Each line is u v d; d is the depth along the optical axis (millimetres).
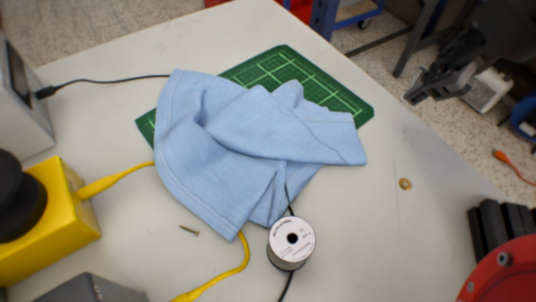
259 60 478
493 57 243
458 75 255
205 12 563
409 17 1968
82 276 173
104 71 455
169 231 312
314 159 352
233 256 301
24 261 252
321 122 401
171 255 298
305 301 278
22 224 234
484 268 129
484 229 300
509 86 1358
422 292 285
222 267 294
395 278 293
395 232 322
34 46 1710
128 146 373
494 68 1416
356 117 416
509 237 287
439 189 356
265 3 592
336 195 346
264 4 589
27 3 2013
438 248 312
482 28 238
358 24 1880
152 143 375
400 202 344
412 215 334
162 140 347
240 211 309
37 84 408
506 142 1418
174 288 279
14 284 268
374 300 280
